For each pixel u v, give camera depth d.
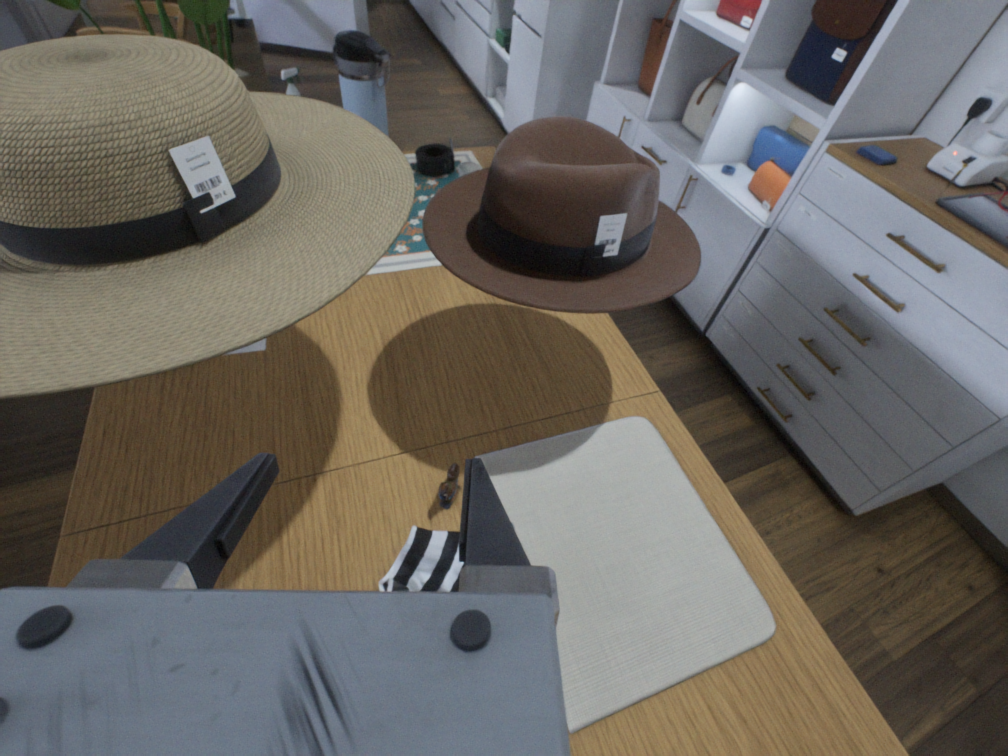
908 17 1.227
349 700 0.065
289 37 3.758
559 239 0.437
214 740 0.060
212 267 0.322
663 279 0.482
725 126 1.858
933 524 1.657
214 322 0.286
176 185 0.303
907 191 1.252
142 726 0.061
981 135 1.415
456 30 3.796
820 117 1.454
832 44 1.472
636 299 0.449
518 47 2.799
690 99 2.126
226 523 0.115
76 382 0.242
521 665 0.070
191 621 0.073
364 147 0.451
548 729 0.063
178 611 0.075
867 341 1.422
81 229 0.288
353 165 0.429
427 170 1.023
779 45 1.670
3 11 2.970
